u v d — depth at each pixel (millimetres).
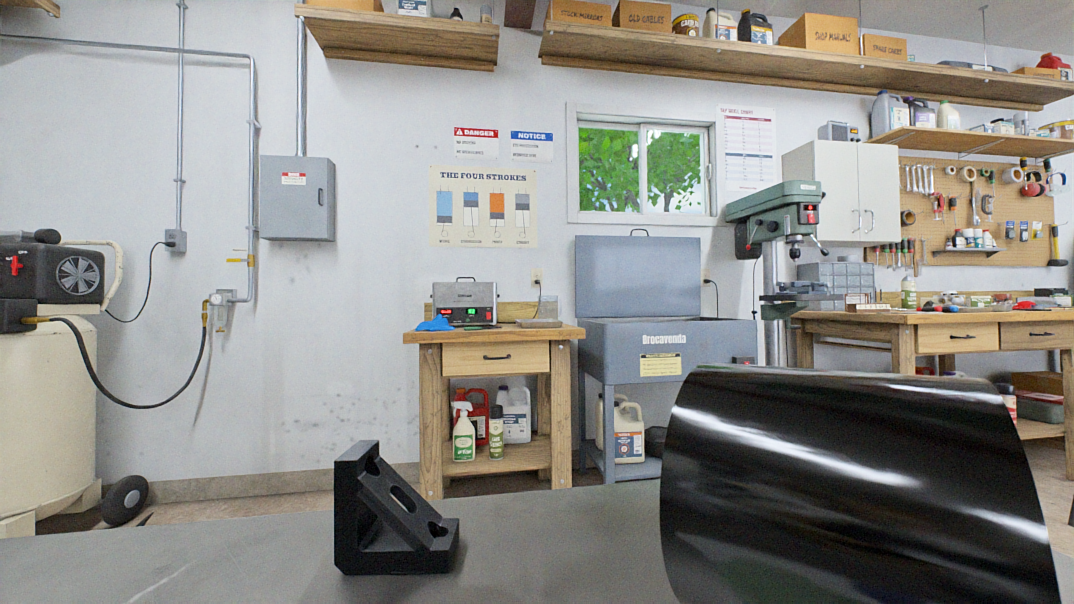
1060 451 2263
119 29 1810
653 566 166
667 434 127
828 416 105
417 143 2024
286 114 1922
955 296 2008
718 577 108
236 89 1887
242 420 1857
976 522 78
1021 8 2342
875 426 98
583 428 2076
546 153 2135
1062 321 1881
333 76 1963
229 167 1874
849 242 2228
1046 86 2401
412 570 162
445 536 172
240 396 1858
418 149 2024
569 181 2143
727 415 120
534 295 2107
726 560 106
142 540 187
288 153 1919
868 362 2453
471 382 2041
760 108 2364
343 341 1941
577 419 2131
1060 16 2410
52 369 1408
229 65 1884
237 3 1897
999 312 1780
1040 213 2694
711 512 109
